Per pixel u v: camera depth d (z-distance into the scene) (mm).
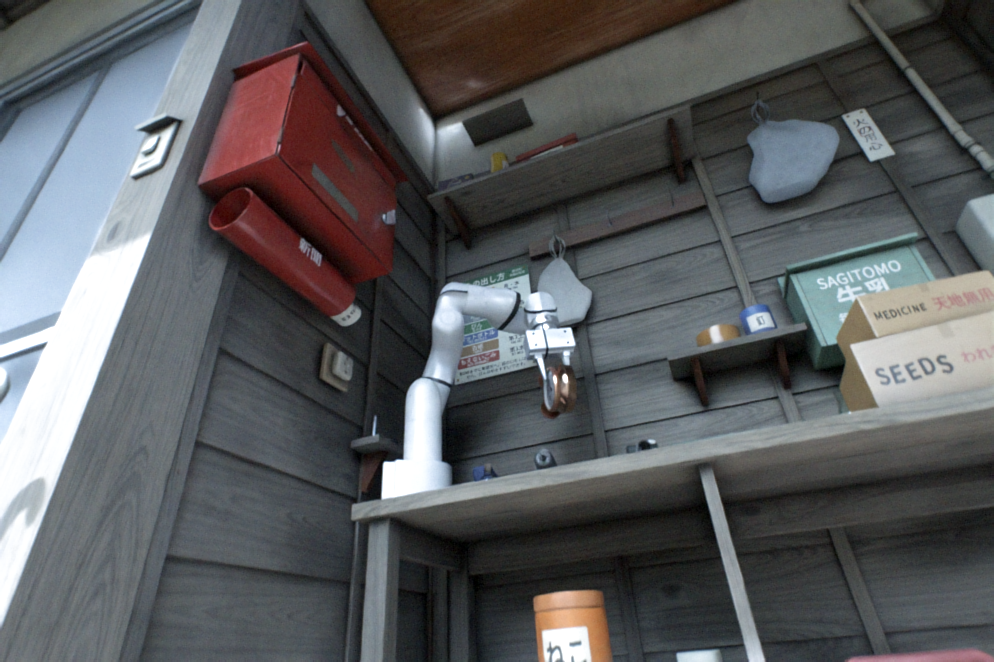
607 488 946
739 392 1300
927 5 1651
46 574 583
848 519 1038
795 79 1709
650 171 1728
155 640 685
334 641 984
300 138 958
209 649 750
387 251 1175
